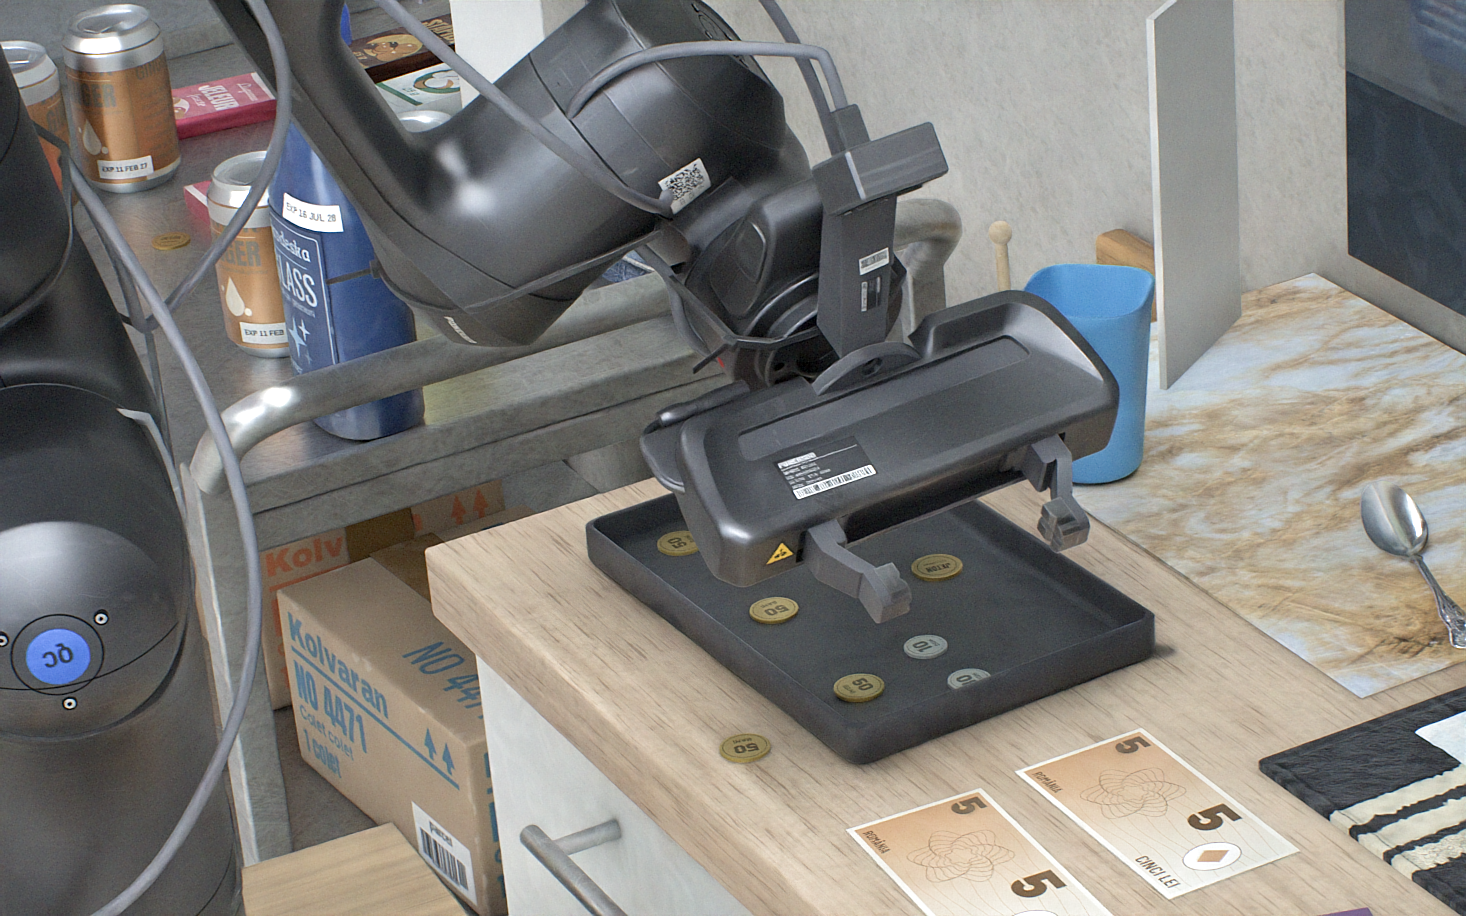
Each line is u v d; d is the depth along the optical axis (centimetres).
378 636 256.5
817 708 184.6
